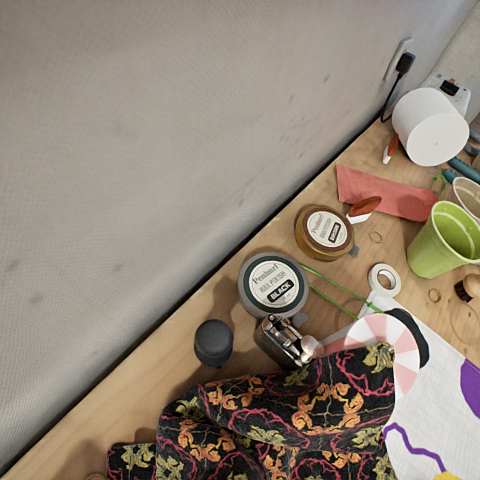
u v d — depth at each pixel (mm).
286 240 347
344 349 179
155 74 108
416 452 220
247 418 183
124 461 190
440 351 284
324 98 288
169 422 194
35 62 66
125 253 180
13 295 112
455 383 263
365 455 208
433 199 409
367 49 289
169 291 290
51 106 79
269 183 328
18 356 138
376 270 328
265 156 267
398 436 228
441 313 315
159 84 114
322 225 336
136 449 188
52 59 69
